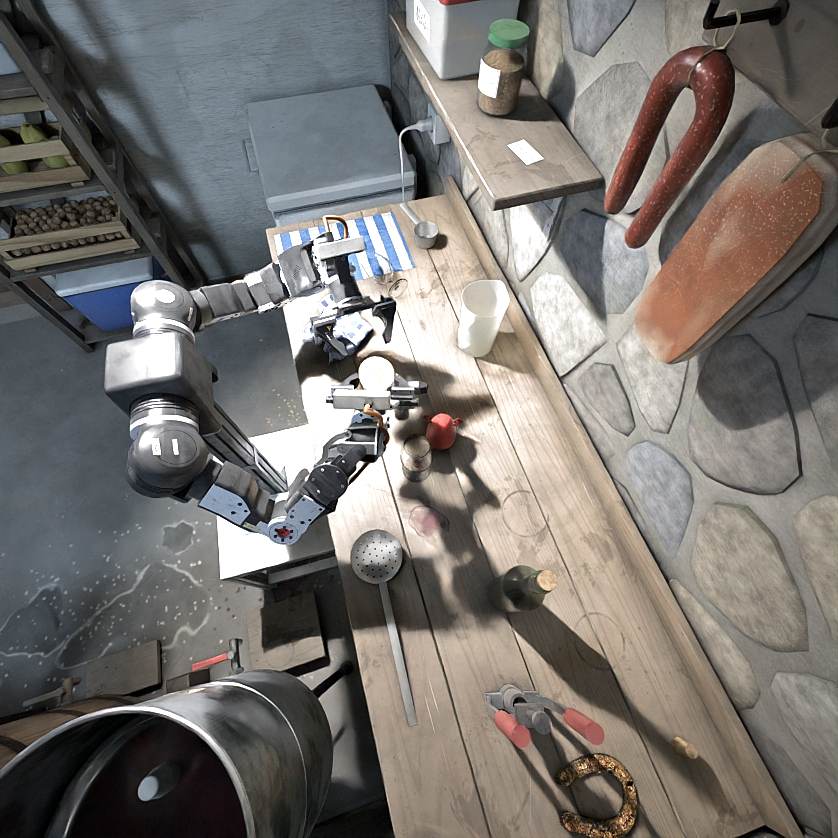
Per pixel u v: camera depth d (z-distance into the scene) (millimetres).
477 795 728
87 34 1423
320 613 1646
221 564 1273
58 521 1792
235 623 1628
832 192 345
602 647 827
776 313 505
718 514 659
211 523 1793
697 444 668
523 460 994
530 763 747
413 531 919
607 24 626
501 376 1095
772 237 389
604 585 876
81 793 706
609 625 843
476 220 1286
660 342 556
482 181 700
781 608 598
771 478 559
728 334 572
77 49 1447
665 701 789
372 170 1506
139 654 1543
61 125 1344
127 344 688
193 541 1760
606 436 914
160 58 1524
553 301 969
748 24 431
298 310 1183
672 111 567
